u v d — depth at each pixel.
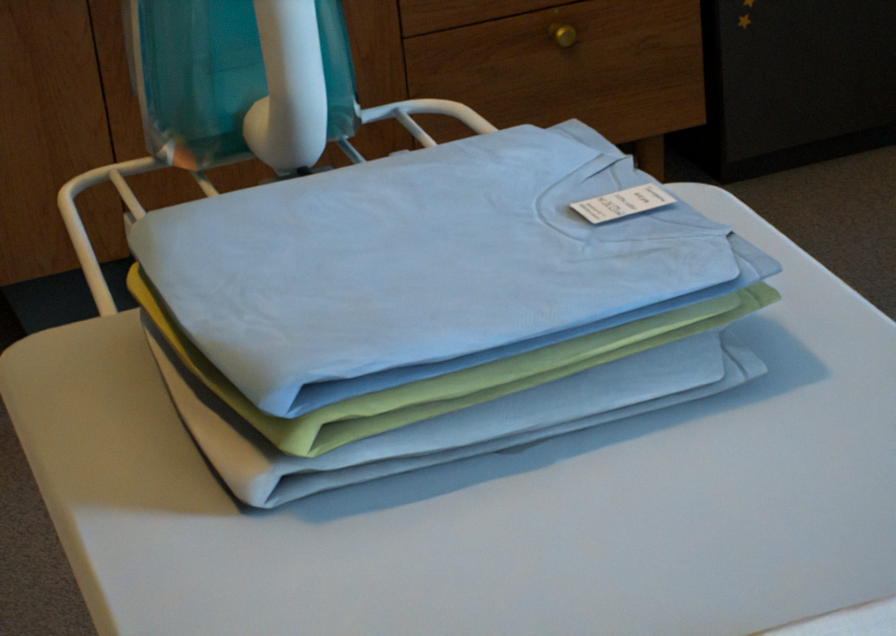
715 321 0.947
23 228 2.928
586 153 1.057
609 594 0.822
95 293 1.112
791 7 3.250
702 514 0.864
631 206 1.004
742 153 3.315
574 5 3.070
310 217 1.012
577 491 0.887
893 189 3.305
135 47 1.234
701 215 0.997
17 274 2.949
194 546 0.878
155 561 0.871
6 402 1.012
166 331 0.974
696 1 3.129
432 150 1.063
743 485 0.879
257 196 1.028
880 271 3.075
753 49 3.255
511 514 0.877
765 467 0.890
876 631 0.731
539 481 0.896
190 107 1.251
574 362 0.921
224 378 0.926
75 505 0.914
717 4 3.214
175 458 0.940
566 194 1.025
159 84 1.240
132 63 1.250
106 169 1.250
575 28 3.083
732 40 3.238
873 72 3.338
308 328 0.912
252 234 0.999
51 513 0.923
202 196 2.994
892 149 3.433
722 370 0.938
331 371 0.872
